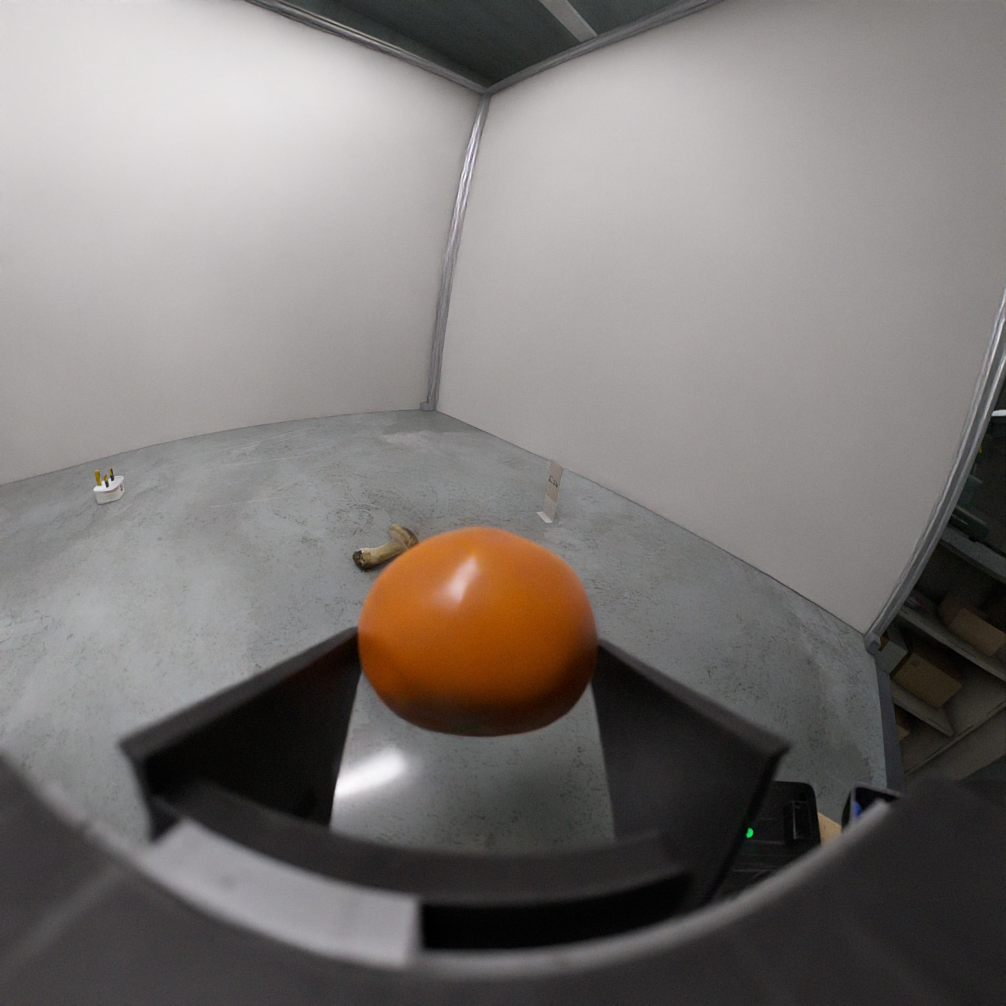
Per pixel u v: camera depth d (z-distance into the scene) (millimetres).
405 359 759
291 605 226
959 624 301
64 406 249
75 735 57
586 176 404
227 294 430
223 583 223
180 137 177
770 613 287
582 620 73
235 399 536
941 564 451
